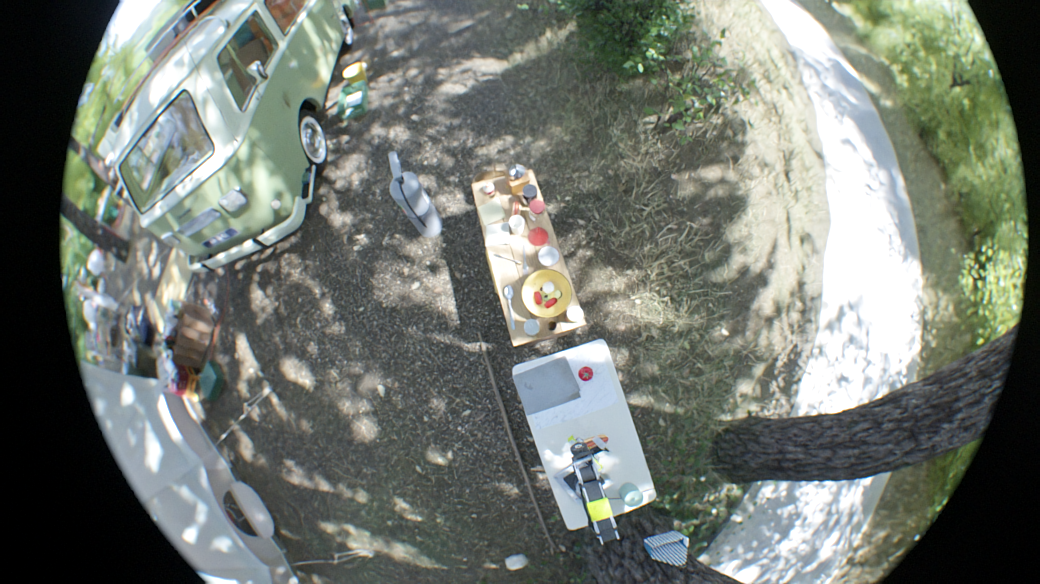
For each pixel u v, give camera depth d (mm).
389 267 2163
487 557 1305
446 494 1519
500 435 1729
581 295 2135
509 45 3209
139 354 1065
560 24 2854
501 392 1853
